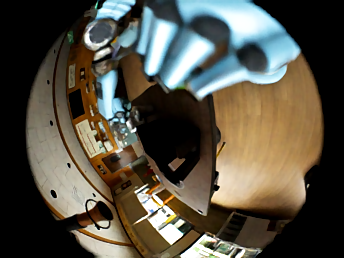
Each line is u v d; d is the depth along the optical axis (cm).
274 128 42.4
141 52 5.3
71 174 82.2
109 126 297.4
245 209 85.1
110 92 13.7
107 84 12.1
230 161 93.4
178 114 28.2
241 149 77.4
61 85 81.6
